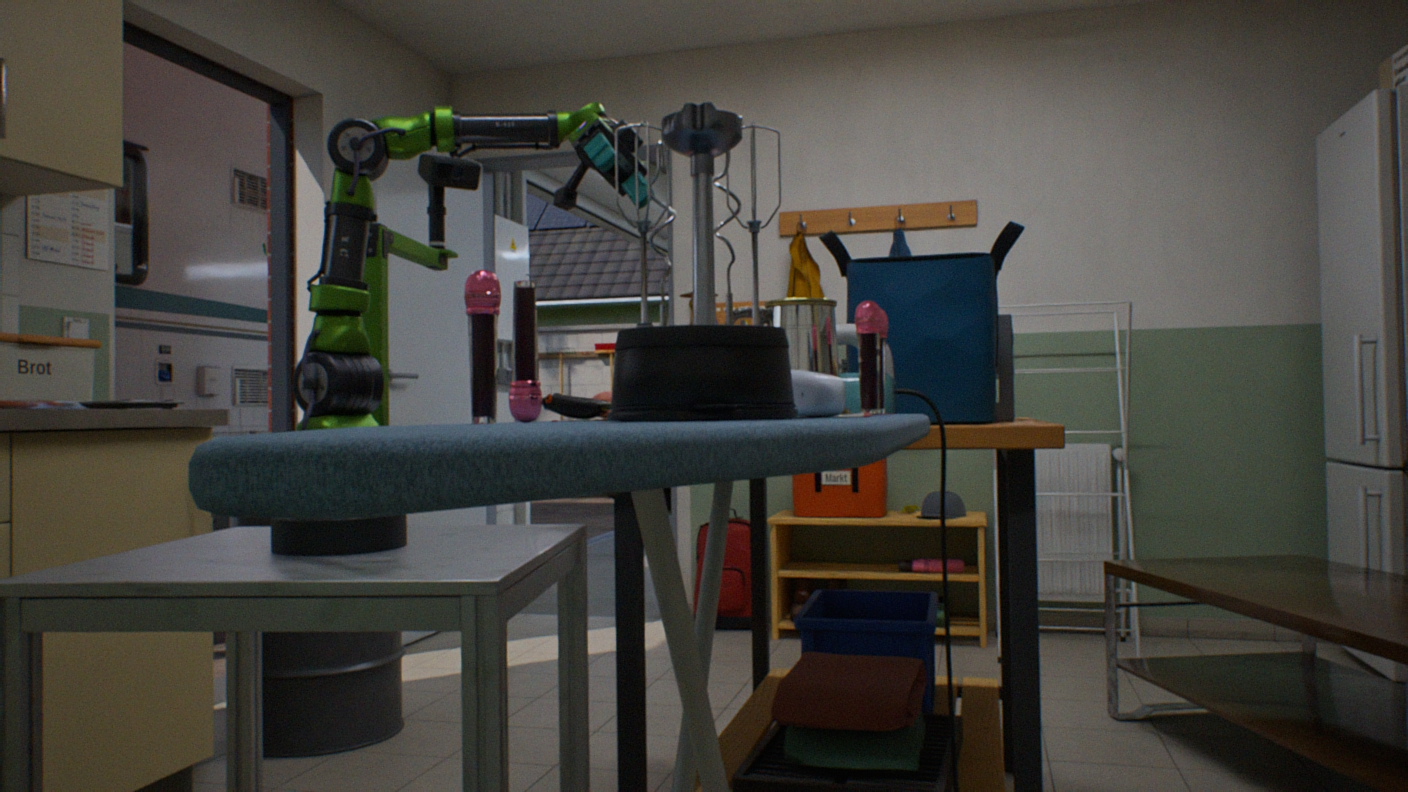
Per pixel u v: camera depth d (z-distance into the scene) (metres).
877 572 4.194
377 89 4.368
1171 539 4.152
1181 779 2.566
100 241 2.959
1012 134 4.334
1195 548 4.130
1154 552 4.167
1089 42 4.266
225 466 0.398
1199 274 4.147
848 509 4.141
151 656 2.345
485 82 4.929
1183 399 4.151
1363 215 3.432
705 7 4.197
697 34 4.496
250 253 5.967
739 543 4.392
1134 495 4.189
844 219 4.479
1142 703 3.225
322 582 1.141
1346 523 3.656
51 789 2.087
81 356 2.534
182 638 2.437
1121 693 3.341
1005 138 4.340
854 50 4.503
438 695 3.442
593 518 9.183
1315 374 4.037
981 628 3.996
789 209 4.559
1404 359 3.296
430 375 4.387
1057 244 4.281
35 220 2.756
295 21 3.846
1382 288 3.306
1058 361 4.271
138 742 2.304
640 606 1.773
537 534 1.549
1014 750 1.607
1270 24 4.101
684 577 4.643
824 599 2.700
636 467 0.499
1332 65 4.045
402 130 1.423
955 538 4.357
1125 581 3.993
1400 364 3.298
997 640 4.128
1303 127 4.065
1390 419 3.292
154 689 2.352
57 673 2.106
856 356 1.702
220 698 3.438
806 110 4.549
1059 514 4.161
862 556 4.450
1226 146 4.132
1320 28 4.057
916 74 4.436
